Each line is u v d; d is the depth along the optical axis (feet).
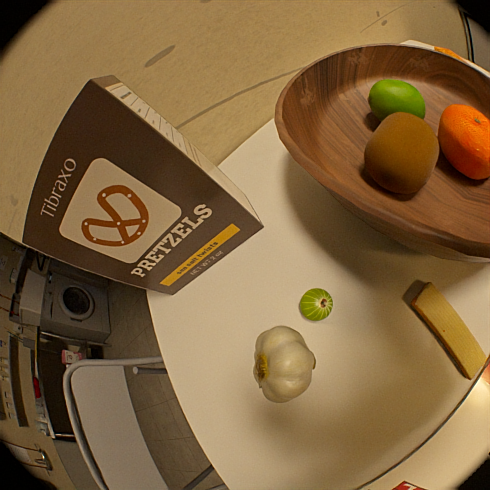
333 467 0.224
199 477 0.846
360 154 0.454
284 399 0.287
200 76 0.540
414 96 0.290
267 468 0.290
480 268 0.230
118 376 1.162
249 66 0.578
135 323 4.805
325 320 0.405
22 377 2.002
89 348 5.585
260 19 0.414
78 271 5.611
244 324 0.504
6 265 3.522
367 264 0.399
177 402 3.173
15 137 0.251
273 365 0.304
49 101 0.283
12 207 0.389
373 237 0.411
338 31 0.508
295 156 0.311
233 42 0.473
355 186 0.397
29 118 0.259
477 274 0.232
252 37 0.476
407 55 0.292
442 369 0.216
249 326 0.495
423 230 0.170
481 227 0.207
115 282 6.387
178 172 0.351
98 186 0.291
